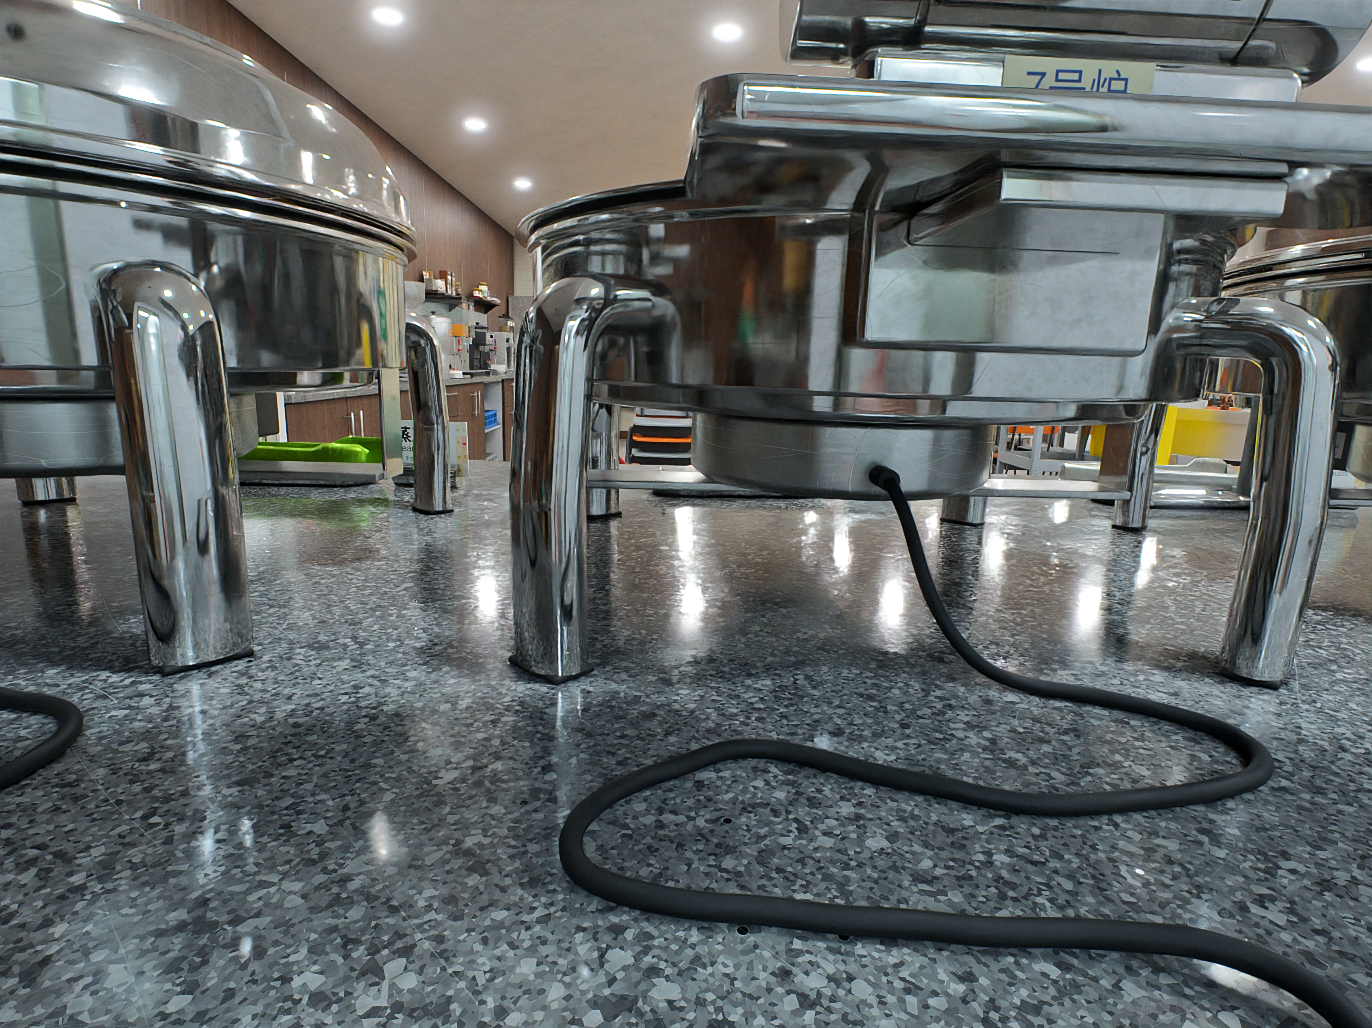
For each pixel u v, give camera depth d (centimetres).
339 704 30.4
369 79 416.6
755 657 36.6
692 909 19.0
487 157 573.1
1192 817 24.4
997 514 75.0
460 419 496.1
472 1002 16.6
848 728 29.7
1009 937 18.3
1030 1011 16.8
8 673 32.2
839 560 55.3
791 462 41.9
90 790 24.0
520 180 644.8
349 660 34.7
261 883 20.1
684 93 422.9
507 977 17.3
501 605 43.0
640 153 548.7
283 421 262.2
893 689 33.4
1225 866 22.0
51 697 28.7
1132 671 36.3
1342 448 62.5
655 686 33.0
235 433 49.1
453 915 19.1
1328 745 29.5
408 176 560.0
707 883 20.6
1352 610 47.1
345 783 24.8
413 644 36.8
